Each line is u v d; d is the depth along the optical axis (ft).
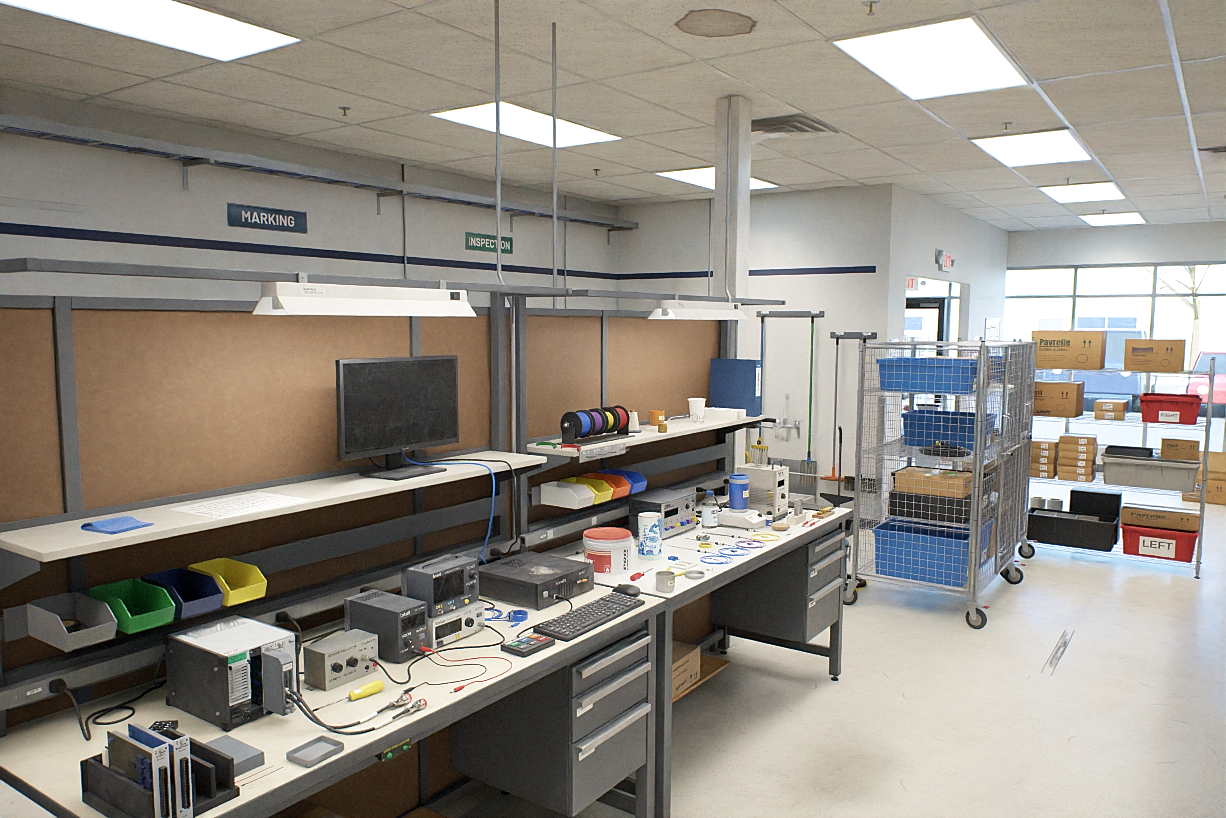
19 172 15.517
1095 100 15.811
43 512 6.960
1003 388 18.856
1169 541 21.770
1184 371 22.309
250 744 6.547
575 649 8.654
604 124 17.923
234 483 8.291
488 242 25.296
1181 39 12.415
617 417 12.124
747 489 13.663
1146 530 21.990
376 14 11.568
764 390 27.910
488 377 11.044
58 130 15.176
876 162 21.988
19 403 6.775
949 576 18.257
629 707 9.780
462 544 10.614
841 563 14.936
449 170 23.463
